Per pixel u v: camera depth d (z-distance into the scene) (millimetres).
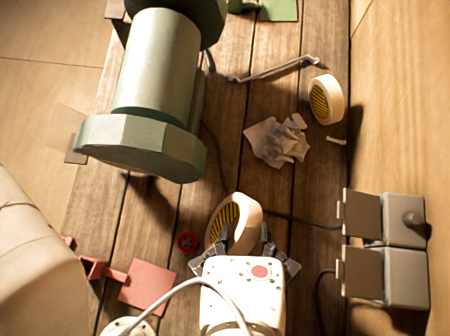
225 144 776
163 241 711
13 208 276
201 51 774
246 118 796
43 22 1974
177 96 579
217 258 412
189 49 615
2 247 249
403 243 432
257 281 374
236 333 308
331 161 761
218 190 743
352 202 438
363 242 505
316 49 852
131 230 718
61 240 289
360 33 792
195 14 657
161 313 664
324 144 774
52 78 1860
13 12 1998
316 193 739
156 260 699
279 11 884
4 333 236
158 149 489
